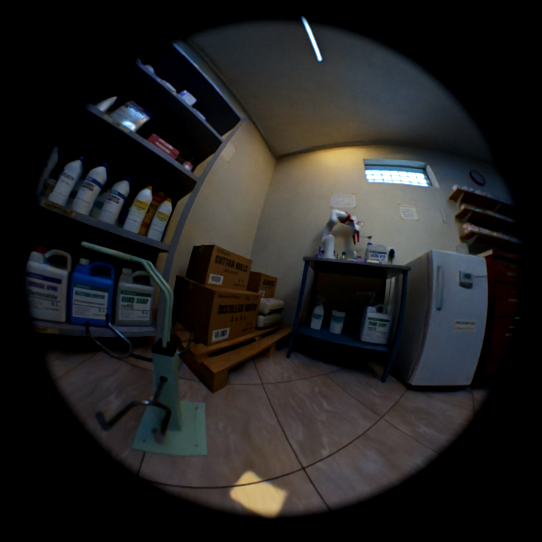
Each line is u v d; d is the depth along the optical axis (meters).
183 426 0.173
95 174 0.170
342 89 0.638
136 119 0.204
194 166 0.848
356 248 1.158
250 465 0.114
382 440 0.141
